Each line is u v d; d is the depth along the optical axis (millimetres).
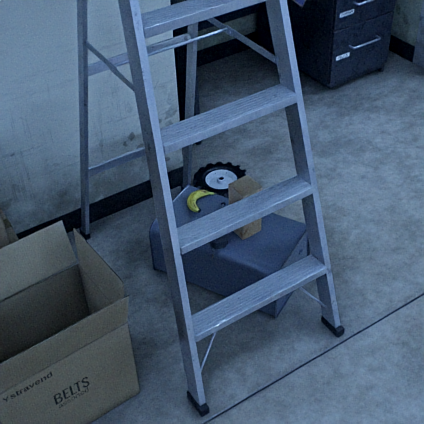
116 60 2242
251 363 2342
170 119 2877
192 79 2496
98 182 2846
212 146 3342
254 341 2414
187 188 2715
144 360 2370
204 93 3731
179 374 2319
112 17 2469
